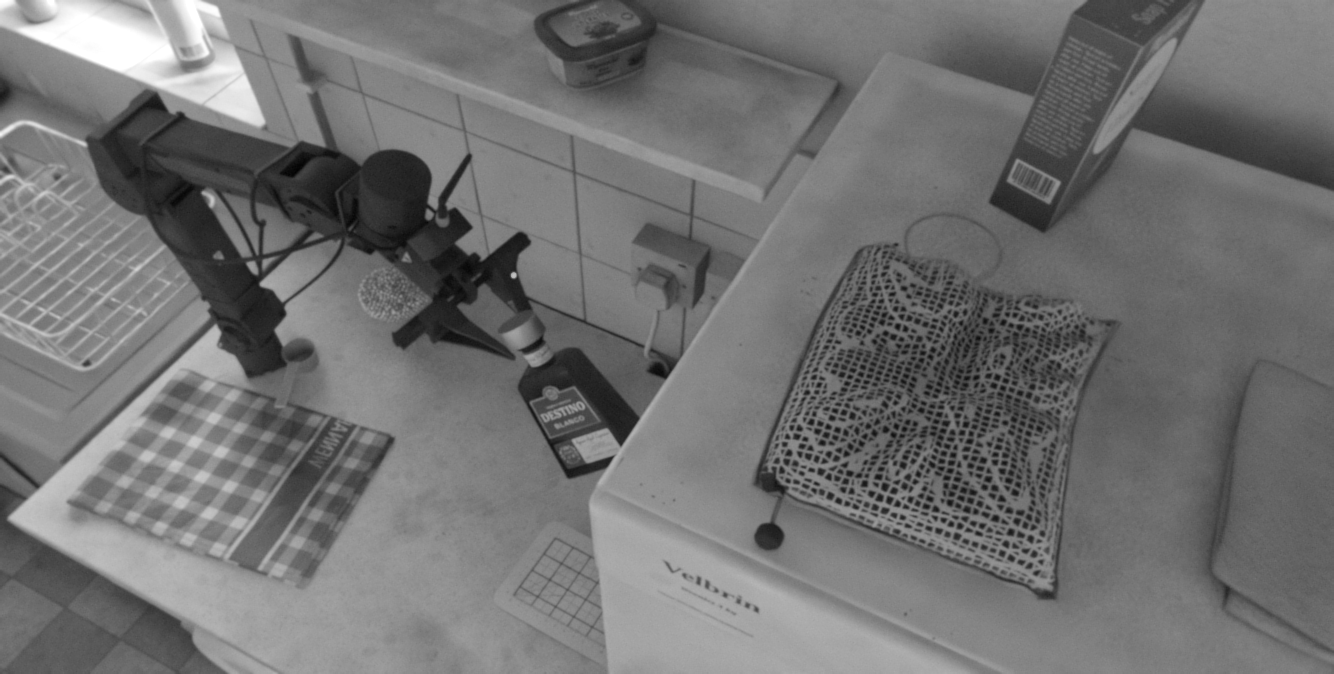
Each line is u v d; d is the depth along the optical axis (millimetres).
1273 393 524
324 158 918
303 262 1443
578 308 1374
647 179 1090
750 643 557
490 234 1330
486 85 850
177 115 962
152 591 1130
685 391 531
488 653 1101
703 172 800
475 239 1358
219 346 1256
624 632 657
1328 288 594
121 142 957
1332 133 708
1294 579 459
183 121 960
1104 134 558
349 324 1376
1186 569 477
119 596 2041
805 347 529
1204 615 463
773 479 472
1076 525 489
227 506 1193
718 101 848
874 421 476
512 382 1326
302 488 1212
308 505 1198
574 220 1215
